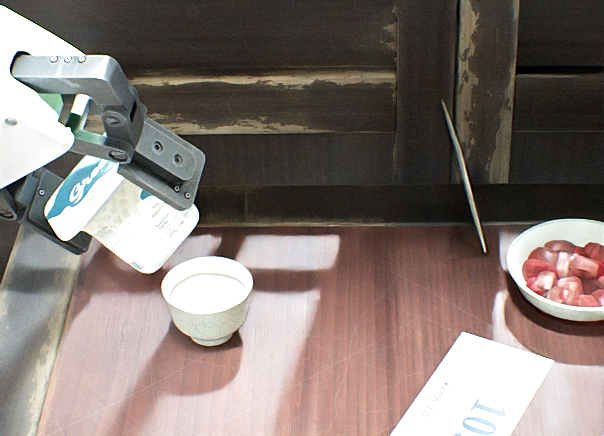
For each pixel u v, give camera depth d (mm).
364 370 924
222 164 1237
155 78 1169
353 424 881
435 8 1110
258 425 883
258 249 1043
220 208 1089
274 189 1108
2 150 586
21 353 949
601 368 915
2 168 602
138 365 936
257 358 939
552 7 1129
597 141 1206
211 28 1154
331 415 889
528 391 899
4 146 583
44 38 579
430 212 1074
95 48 1170
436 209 1077
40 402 907
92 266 1032
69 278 1019
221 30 1155
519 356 929
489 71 1143
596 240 1005
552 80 1152
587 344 937
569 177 1230
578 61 1158
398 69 1148
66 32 1161
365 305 982
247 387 914
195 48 1166
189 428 883
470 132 1180
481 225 1059
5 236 1296
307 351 943
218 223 1072
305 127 1191
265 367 931
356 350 942
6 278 1021
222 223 1072
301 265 1024
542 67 1162
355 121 1185
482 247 1035
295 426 881
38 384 921
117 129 579
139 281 1015
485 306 976
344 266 1022
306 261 1028
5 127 570
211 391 912
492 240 1042
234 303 918
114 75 557
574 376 910
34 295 1003
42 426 888
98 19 1153
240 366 932
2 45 563
